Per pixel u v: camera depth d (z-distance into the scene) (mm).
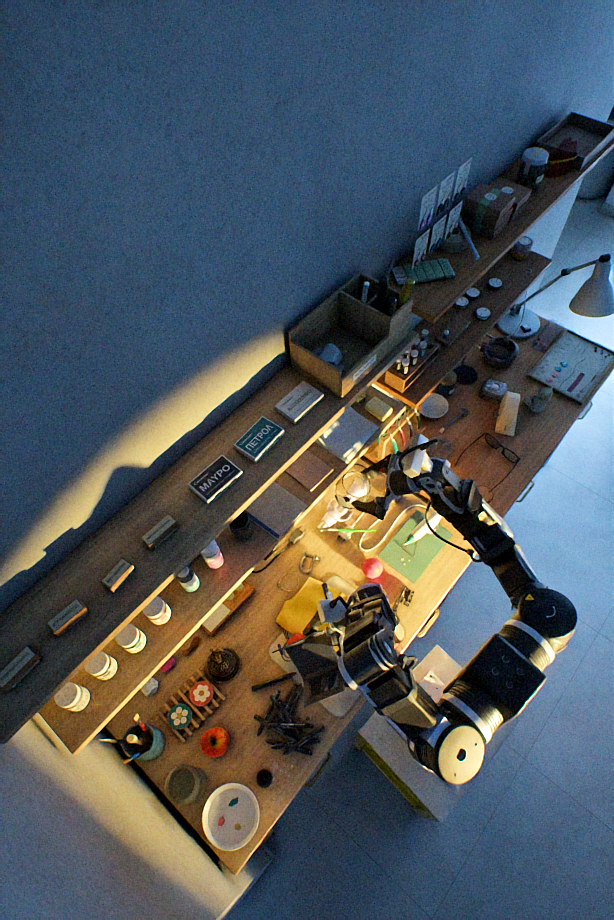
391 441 1767
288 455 991
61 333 654
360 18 745
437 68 947
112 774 1120
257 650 1420
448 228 1192
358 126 869
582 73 1472
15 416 669
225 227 766
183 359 854
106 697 1016
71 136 537
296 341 1051
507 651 940
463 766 886
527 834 1821
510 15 1034
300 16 667
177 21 555
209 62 608
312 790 1905
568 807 1858
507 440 1771
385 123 919
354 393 1064
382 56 821
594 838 1810
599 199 3672
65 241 593
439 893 1745
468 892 1744
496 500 1656
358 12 736
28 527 794
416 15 829
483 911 1718
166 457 965
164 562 888
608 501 2469
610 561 2318
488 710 912
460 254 1253
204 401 960
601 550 2346
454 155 1170
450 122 1081
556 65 1316
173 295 762
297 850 1815
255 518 1199
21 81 479
